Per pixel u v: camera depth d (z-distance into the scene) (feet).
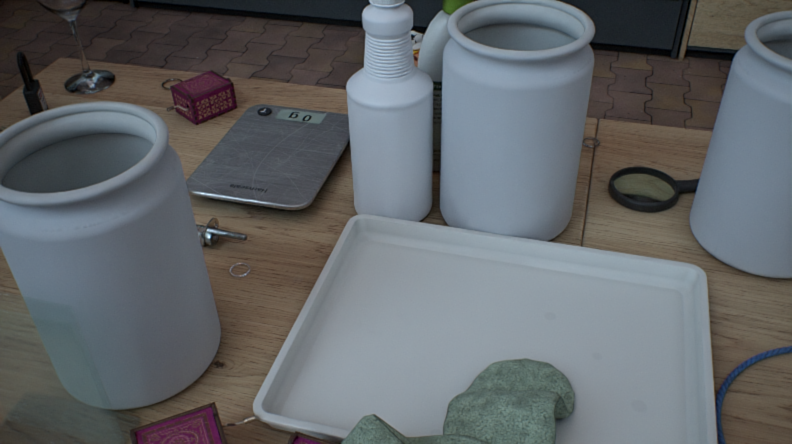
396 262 2.483
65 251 1.689
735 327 2.236
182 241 1.888
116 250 1.729
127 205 1.718
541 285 2.379
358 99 2.367
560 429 1.954
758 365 2.121
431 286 2.388
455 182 2.468
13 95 3.483
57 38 11.225
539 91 2.156
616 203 2.724
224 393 2.091
